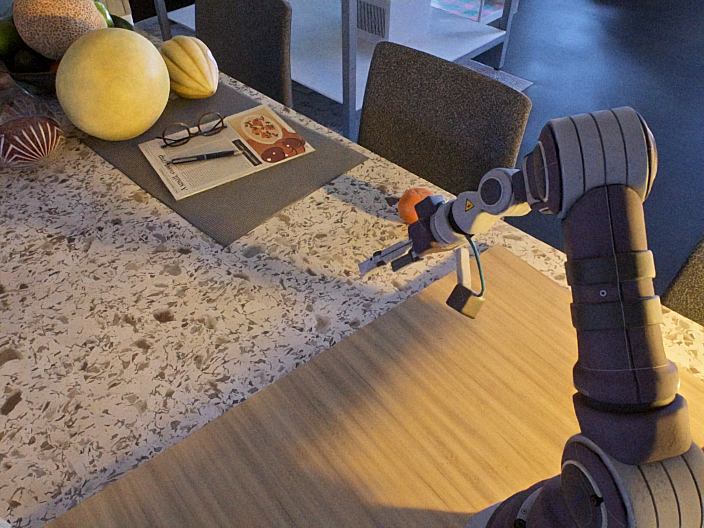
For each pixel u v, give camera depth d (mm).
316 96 3089
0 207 961
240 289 820
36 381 711
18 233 913
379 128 1302
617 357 311
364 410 664
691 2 4006
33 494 609
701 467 312
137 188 996
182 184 993
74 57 983
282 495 593
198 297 810
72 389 702
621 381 309
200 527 571
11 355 740
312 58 2902
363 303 799
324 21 3242
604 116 322
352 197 972
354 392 681
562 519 368
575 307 332
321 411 663
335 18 3271
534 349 724
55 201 972
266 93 1550
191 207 955
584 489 324
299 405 669
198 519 576
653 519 303
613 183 316
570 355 717
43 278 840
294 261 861
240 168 1026
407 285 823
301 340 753
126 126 1031
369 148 1347
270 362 728
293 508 583
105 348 747
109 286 827
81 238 903
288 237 900
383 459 620
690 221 2321
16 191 993
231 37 1570
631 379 307
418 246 583
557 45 3530
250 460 621
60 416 676
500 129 1084
